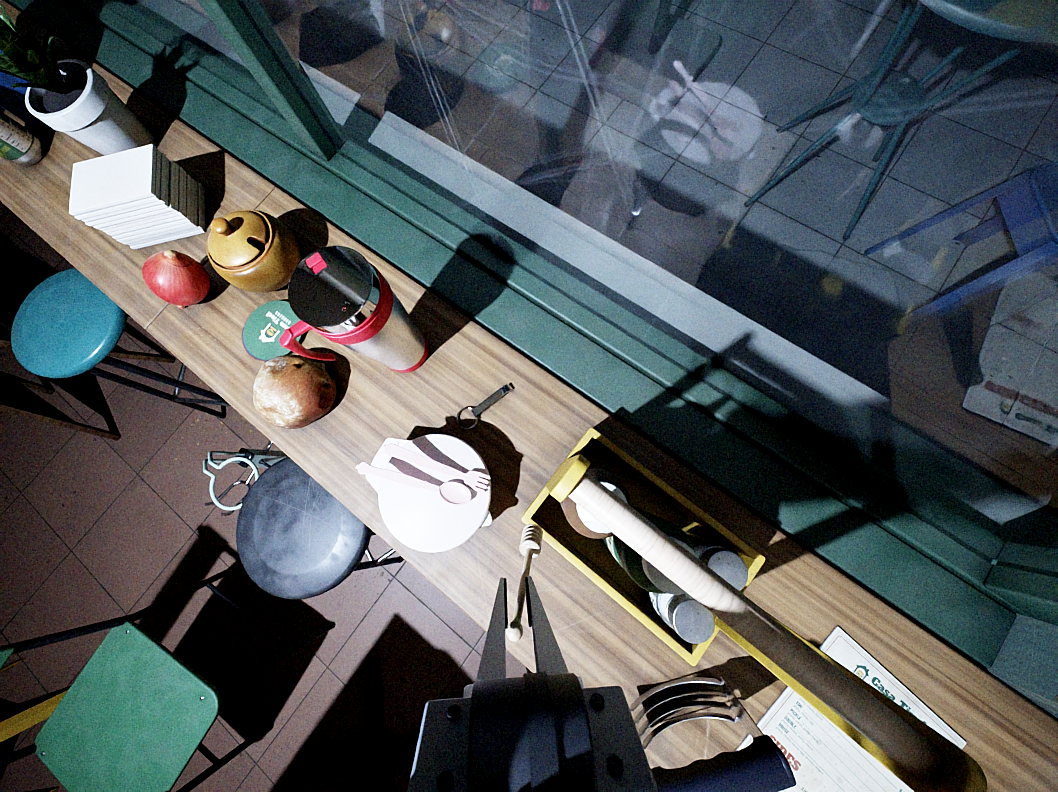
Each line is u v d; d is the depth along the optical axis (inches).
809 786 14.02
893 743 6.23
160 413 61.45
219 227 17.22
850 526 15.86
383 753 46.68
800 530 15.99
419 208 20.61
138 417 61.65
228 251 17.82
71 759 34.91
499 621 8.81
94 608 55.63
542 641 8.16
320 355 15.38
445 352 19.11
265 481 29.97
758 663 15.08
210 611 54.04
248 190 22.42
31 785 51.27
